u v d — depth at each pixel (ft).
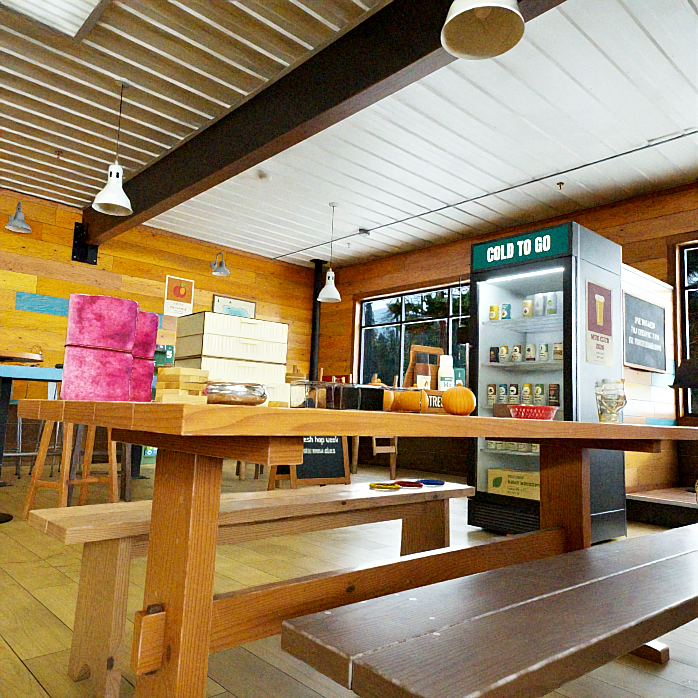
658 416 17.737
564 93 14.408
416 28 10.778
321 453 16.047
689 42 12.450
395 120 15.960
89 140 18.035
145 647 3.532
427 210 22.554
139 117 16.456
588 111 15.193
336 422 3.013
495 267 13.090
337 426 3.016
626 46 12.608
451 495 7.960
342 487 7.612
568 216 22.242
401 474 24.358
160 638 3.597
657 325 17.920
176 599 3.549
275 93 14.167
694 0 11.265
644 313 17.292
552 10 11.587
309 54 13.101
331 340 31.794
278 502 6.162
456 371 7.333
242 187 21.020
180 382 3.858
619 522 12.468
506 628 2.741
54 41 13.270
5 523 11.812
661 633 3.115
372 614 2.842
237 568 8.998
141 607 7.146
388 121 15.923
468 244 25.589
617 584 3.598
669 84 13.936
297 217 24.159
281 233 26.417
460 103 14.995
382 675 2.208
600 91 14.285
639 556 4.404
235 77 14.264
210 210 23.787
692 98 14.503
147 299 25.971
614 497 12.388
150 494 16.185
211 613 3.597
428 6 10.611
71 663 5.318
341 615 2.810
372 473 24.259
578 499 6.975
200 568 3.561
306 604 4.360
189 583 3.508
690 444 18.386
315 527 6.835
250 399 3.511
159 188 18.757
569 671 2.502
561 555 4.293
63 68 14.298
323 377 31.948
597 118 15.523
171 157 18.316
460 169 18.904
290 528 6.583
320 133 16.866
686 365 17.864
